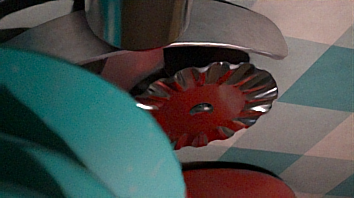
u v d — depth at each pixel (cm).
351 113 22.7
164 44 14.4
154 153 5.3
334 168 26.4
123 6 13.2
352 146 24.9
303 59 19.5
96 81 5.0
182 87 17.4
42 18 16.6
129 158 5.2
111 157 5.1
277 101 21.4
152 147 5.3
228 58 19.0
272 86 18.6
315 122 22.9
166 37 14.2
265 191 24.3
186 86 17.4
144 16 13.4
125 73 16.8
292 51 19.1
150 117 5.3
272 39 17.0
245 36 16.2
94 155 5.1
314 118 22.7
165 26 13.9
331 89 21.2
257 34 16.6
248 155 24.5
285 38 18.5
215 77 17.4
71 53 15.0
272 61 19.4
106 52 14.9
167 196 5.6
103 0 13.4
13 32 16.9
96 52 14.9
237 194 23.6
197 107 18.4
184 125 19.2
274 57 16.6
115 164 5.2
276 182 25.1
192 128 19.5
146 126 5.2
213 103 18.5
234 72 17.4
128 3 13.1
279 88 20.8
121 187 5.2
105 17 13.8
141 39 14.0
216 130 19.9
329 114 22.6
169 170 5.5
